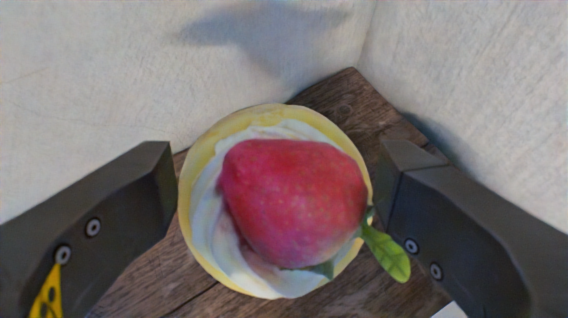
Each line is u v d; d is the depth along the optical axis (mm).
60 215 80
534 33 333
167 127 433
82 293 83
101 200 86
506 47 361
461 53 409
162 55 346
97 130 373
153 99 384
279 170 97
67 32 278
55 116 330
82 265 82
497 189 458
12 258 68
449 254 88
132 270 395
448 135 486
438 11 409
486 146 441
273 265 116
